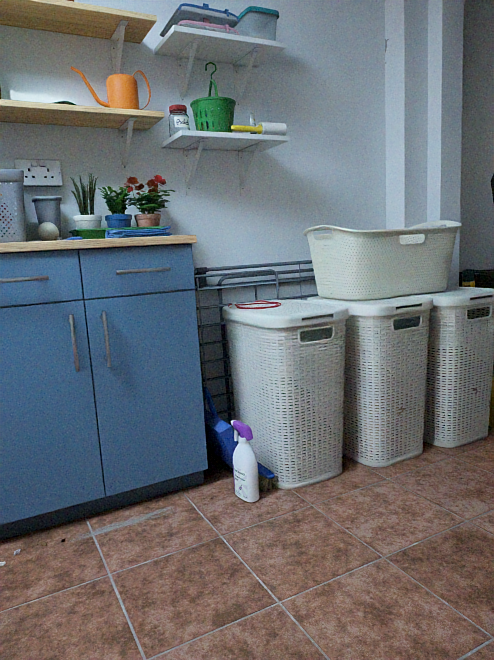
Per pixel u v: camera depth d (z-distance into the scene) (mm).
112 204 1733
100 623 1147
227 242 2083
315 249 2001
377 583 1229
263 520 1540
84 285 1482
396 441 1858
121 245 1505
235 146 1958
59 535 1520
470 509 1536
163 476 1678
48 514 1566
